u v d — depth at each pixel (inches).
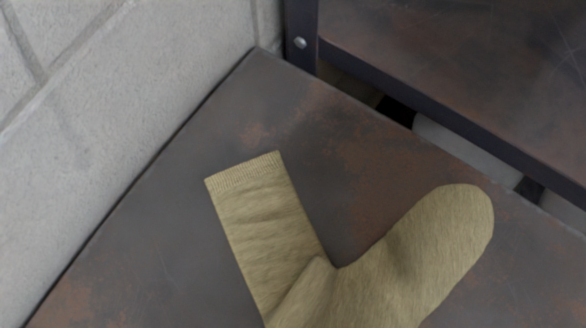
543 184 23.42
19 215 16.65
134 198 20.62
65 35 14.60
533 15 24.85
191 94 21.87
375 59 23.31
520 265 21.00
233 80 22.50
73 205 18.94
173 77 20.24
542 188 39.36
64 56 15.13
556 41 24.48
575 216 29.83
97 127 17.99
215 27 20.75
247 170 21.21
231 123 21.88
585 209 23.17
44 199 17.39
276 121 22.05
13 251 17.18
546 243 21.35
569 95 23.59
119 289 19.53
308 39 23.77
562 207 30.06
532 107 23.21
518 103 23.21
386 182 21.59
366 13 24.08
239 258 20.16
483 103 23.06
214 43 21.29
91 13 15.01
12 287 17.95
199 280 19.88
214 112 21.98
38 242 18.15
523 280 20.83
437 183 21.75
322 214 21.00
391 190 21.51
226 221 20.53
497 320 20.29
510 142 22.63
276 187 21.08
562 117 23.20
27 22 13.15
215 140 21.60
